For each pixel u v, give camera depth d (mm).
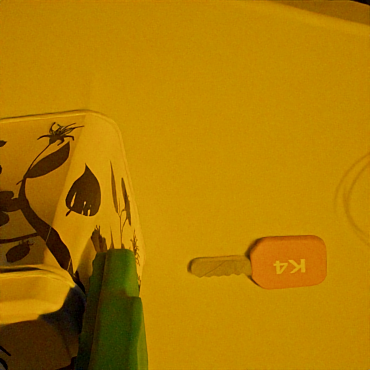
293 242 300
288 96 269
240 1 251
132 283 204
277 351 340
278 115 274
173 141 281
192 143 282
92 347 174
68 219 222
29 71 268
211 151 283
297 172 287
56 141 259
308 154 282
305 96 269
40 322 192
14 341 197
